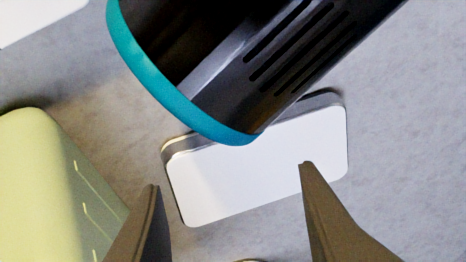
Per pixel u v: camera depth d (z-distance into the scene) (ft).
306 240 1.623
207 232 1.494
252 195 1.376
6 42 0.988
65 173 1.039
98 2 1.043
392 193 1.596
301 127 1.285
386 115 1.407
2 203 0.982
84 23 1.060
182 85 0.866
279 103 0.917
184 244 1.499
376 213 1.632
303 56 0.863
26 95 1.118
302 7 0.869
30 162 1.019
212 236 1.508
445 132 1.501
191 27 0.845
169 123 1.250
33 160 1.021
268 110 0.916
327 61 0.896
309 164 0.481
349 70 1.292
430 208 1.684
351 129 1.405
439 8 1.253
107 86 1.154
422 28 1.274
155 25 0.863
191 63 0.856
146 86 0.876
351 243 0.389
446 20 1.278
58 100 1.144
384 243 1.730
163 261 0.467
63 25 1.052
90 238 1.004
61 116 1.168
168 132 1.264
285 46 0.897
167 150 1.258
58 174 1.022
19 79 1.094
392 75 1.334
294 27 0.833
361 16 0.849
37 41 1.058
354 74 1.302
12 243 0.935
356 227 0.402
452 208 1.713
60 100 1.145
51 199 0.978
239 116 0.900
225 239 1.529
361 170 1.505
